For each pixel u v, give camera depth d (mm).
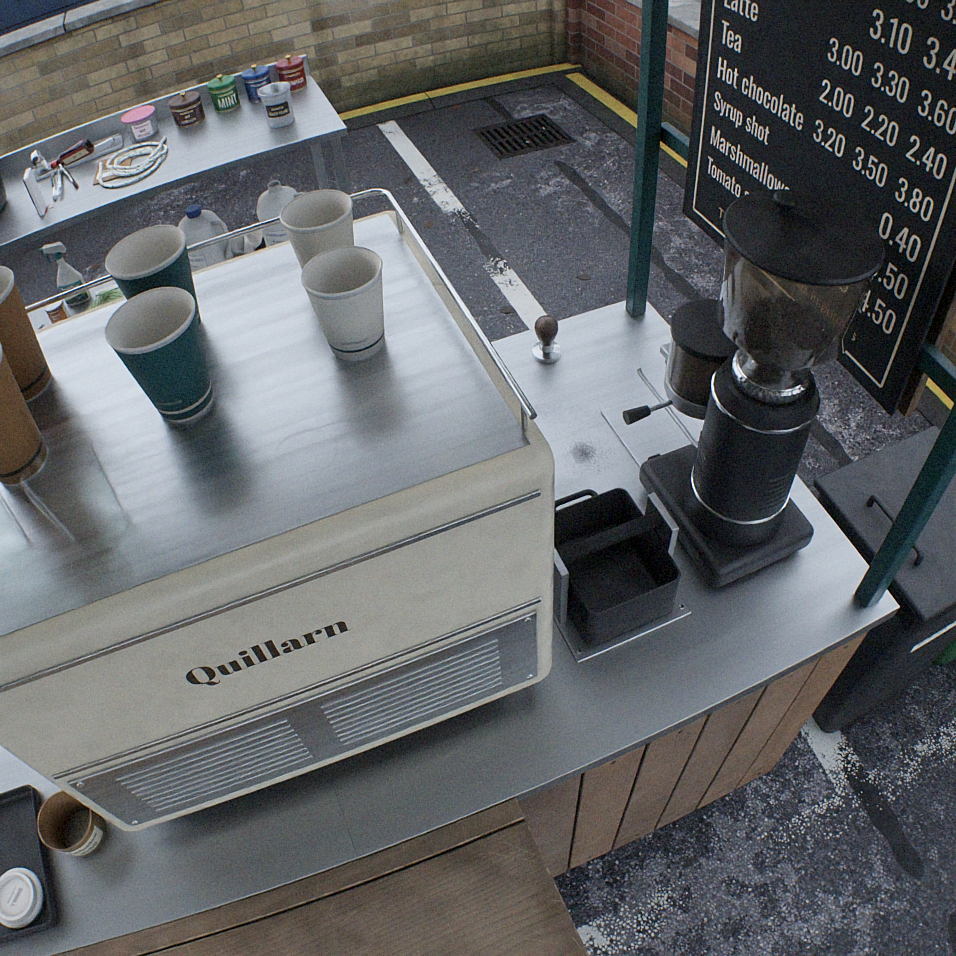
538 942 871
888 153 800
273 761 893
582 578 1181
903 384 924
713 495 1094
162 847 964
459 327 806
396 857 948
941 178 740
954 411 819
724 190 1146
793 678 1157
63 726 696
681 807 1539
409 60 4212
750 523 1098
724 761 1388
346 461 701
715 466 1056
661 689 1069
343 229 805
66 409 778
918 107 728
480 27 4209
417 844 958
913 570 1413
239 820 987
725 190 1143
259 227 898
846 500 1531
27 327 749
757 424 957
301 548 656
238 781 904
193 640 678
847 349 1008
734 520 1100
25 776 1031
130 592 630
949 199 741
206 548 651
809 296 1047
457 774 1015
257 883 932
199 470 708
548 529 773
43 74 3427
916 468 1568
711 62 1041
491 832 966
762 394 942
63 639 615
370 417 733
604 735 1034
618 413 1392
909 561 1427
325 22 3862
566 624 1141
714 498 1096
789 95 919
